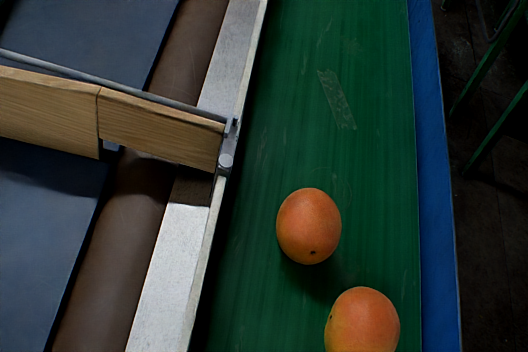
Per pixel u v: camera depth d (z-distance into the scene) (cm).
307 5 111.6
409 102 101.4
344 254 78.9
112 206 78.7
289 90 95.7
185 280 71.9
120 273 71.3
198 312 69.6
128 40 101.2
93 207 79.0
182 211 78.2
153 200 78.8
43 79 74.5
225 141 72.4
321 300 73.8
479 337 192.3
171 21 107.6
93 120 77.4
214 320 68.9
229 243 75.7
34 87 74.5
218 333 68.0
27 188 79.5
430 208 82.6
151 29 103.7
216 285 71.7
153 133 77.0
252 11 107.4
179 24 104.8
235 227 77.4
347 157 89.7
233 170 83.0
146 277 71.7
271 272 74.6
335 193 84.9
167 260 73.4
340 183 86.3
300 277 75.1
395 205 86.2
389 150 92.9
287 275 74.9
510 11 208.9
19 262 72.4
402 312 75.4
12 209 77.1
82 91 73.9
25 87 74.9
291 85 96.5
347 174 87.6
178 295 70.5
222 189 69.5
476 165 229.6
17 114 79.9
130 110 74.3
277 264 75.5
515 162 251.8
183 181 81.4
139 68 97.0
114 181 82.7
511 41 314.8
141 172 81.4
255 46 86.5
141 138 78.3
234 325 69.1
